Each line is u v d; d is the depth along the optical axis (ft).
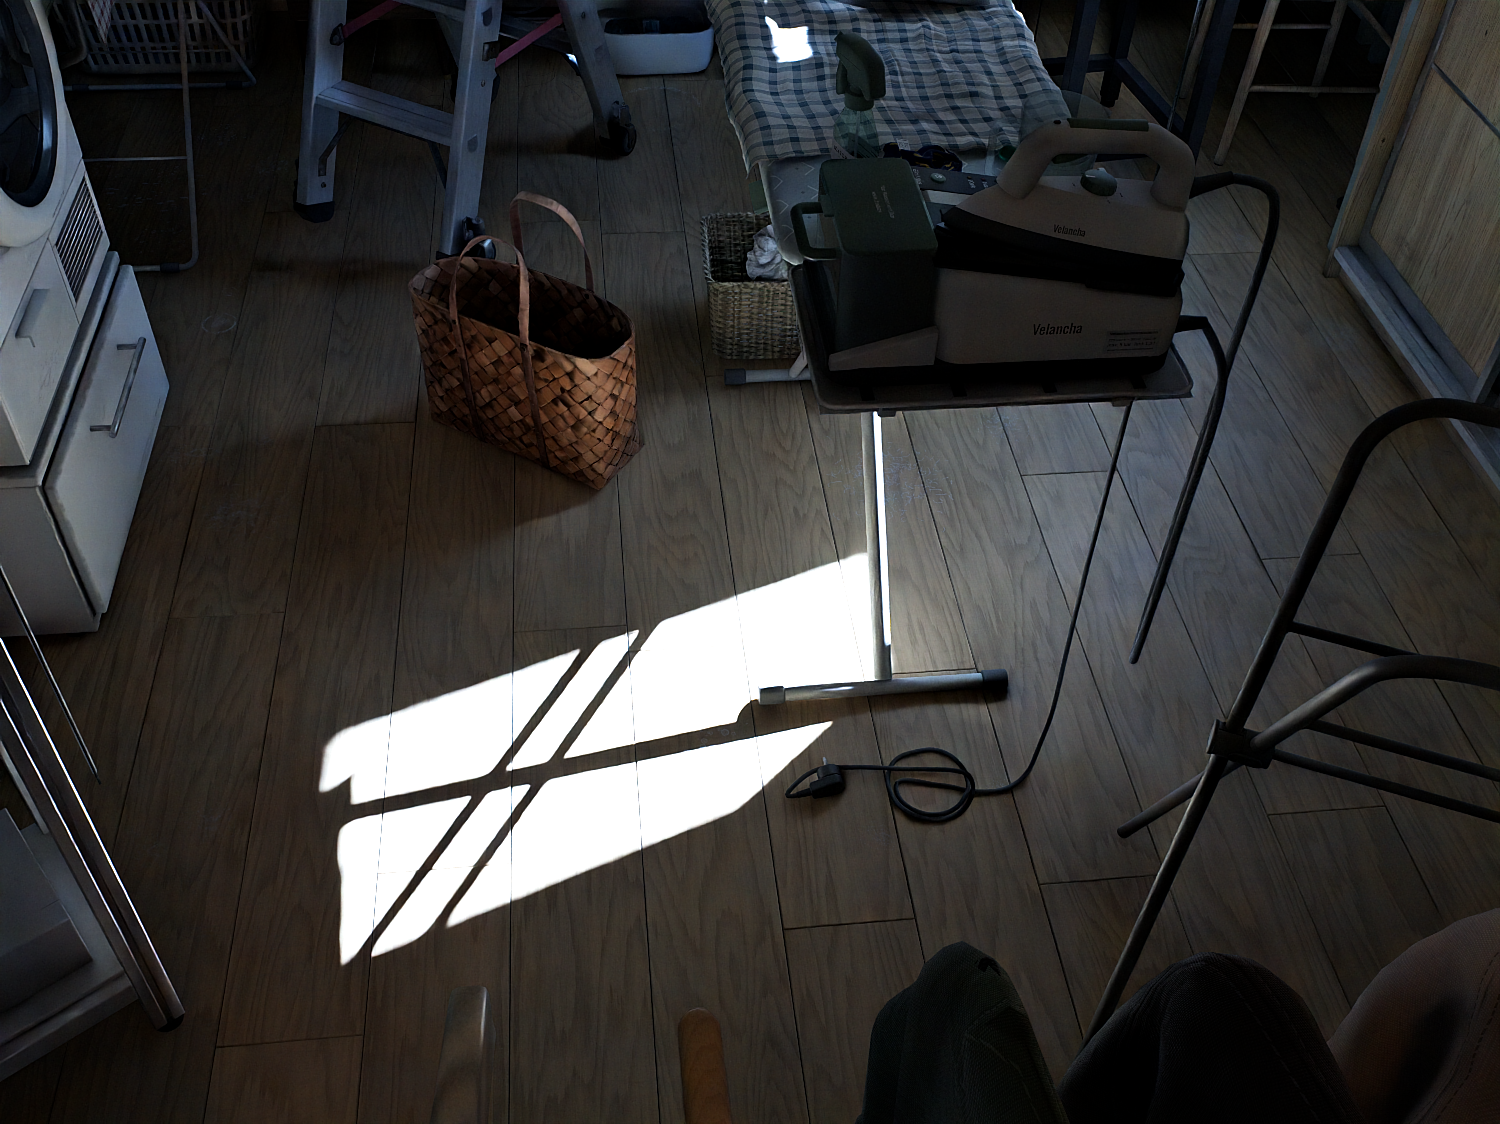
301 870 6.940
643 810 7.252
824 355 5.095
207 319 10.033
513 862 7.011
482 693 7.751
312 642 7.967
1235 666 8.071
